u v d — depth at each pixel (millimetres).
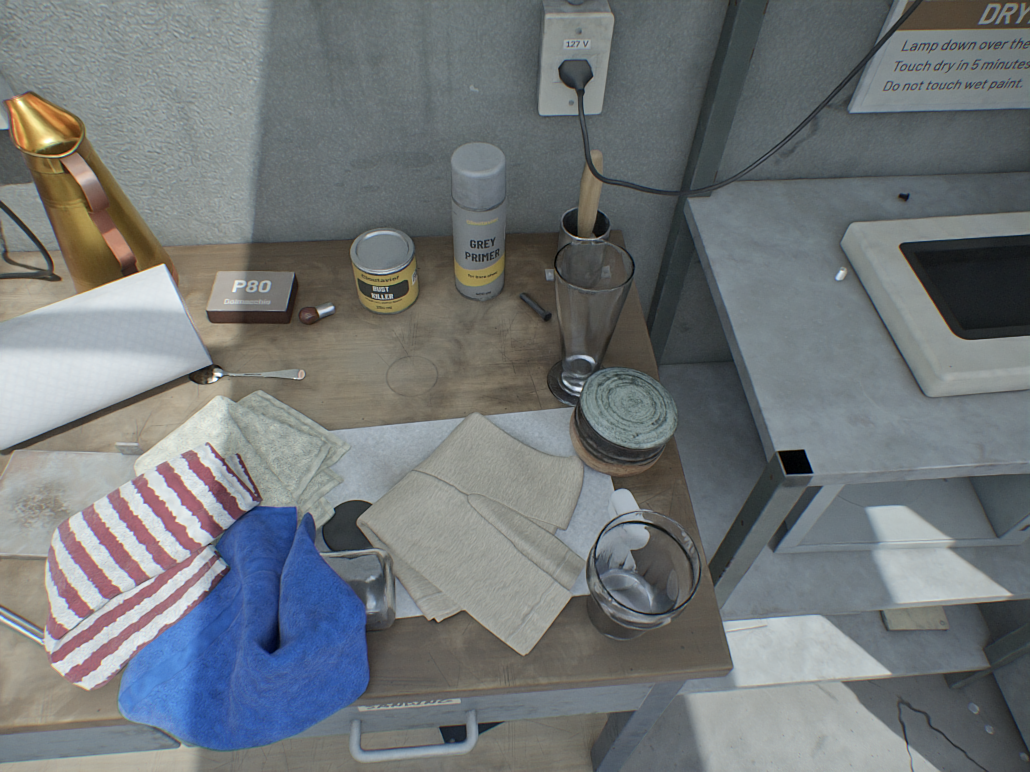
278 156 923
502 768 1258
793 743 1469
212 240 1020
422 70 848
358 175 955
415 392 878
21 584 725
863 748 1467
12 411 750
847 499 1143
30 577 730
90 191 754
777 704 1513
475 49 834
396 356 910
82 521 701
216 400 802
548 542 749
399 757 746
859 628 1450
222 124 882
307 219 1005
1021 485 1061
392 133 910
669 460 830
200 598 687
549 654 698
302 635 610
